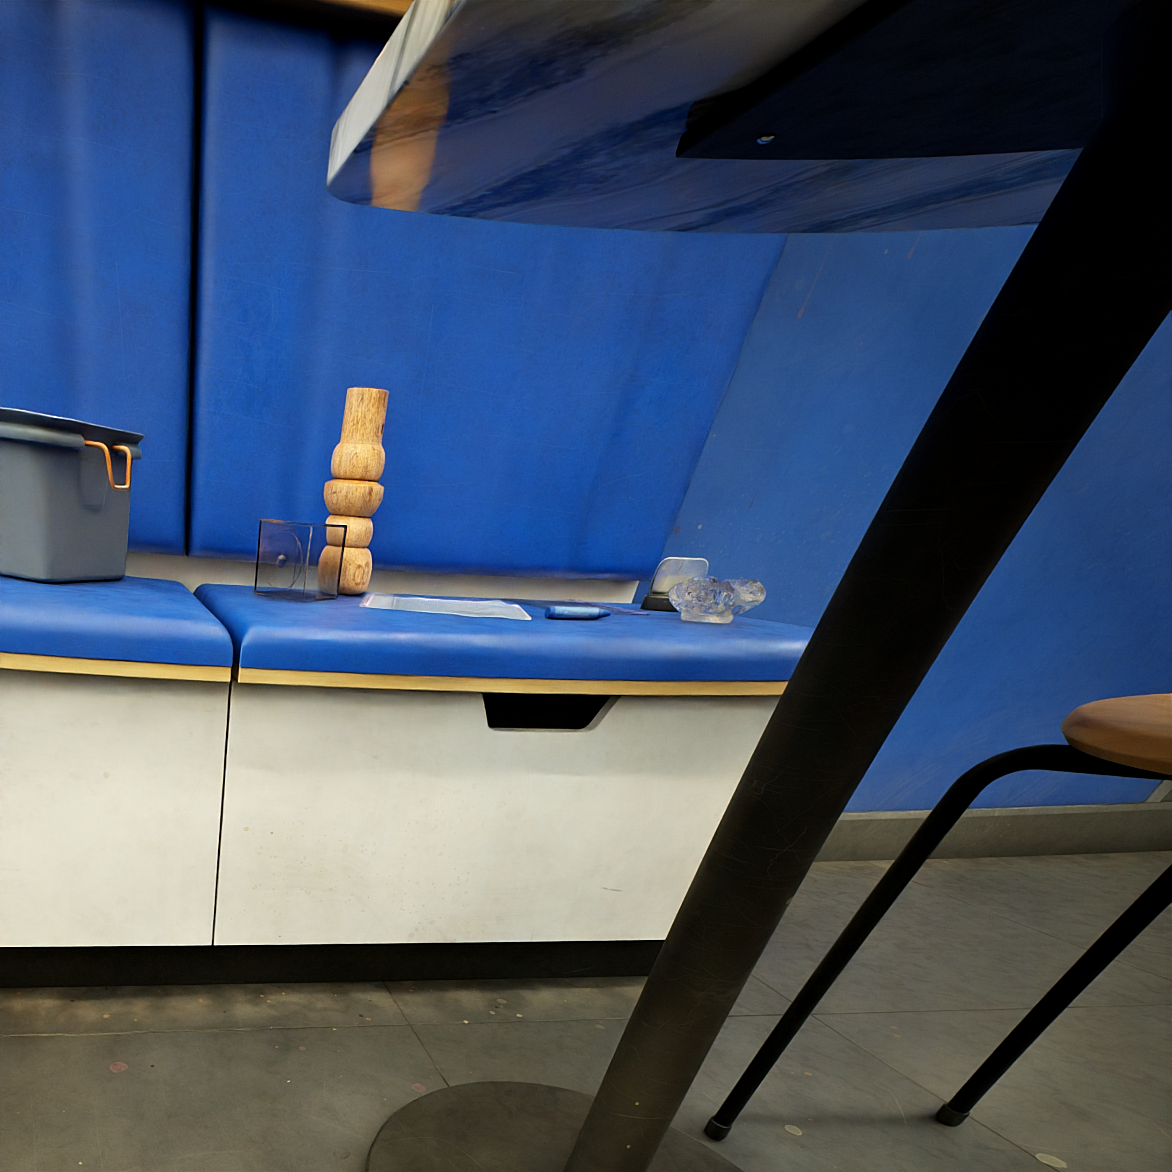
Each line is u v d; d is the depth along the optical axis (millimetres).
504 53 402
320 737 894
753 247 1089
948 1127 968
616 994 1179
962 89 432
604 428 1154
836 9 383
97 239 973
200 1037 1003
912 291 1222
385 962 1142
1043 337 413
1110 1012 1230
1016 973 1320
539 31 387
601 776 978
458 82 426
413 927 1057
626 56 405
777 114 437
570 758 958
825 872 1666
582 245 1051
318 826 954
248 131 955
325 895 1008
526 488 1174
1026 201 612
